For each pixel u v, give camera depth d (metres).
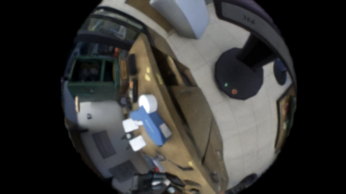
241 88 0.543
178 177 0.210
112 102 0.436
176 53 1.199
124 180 0.143
